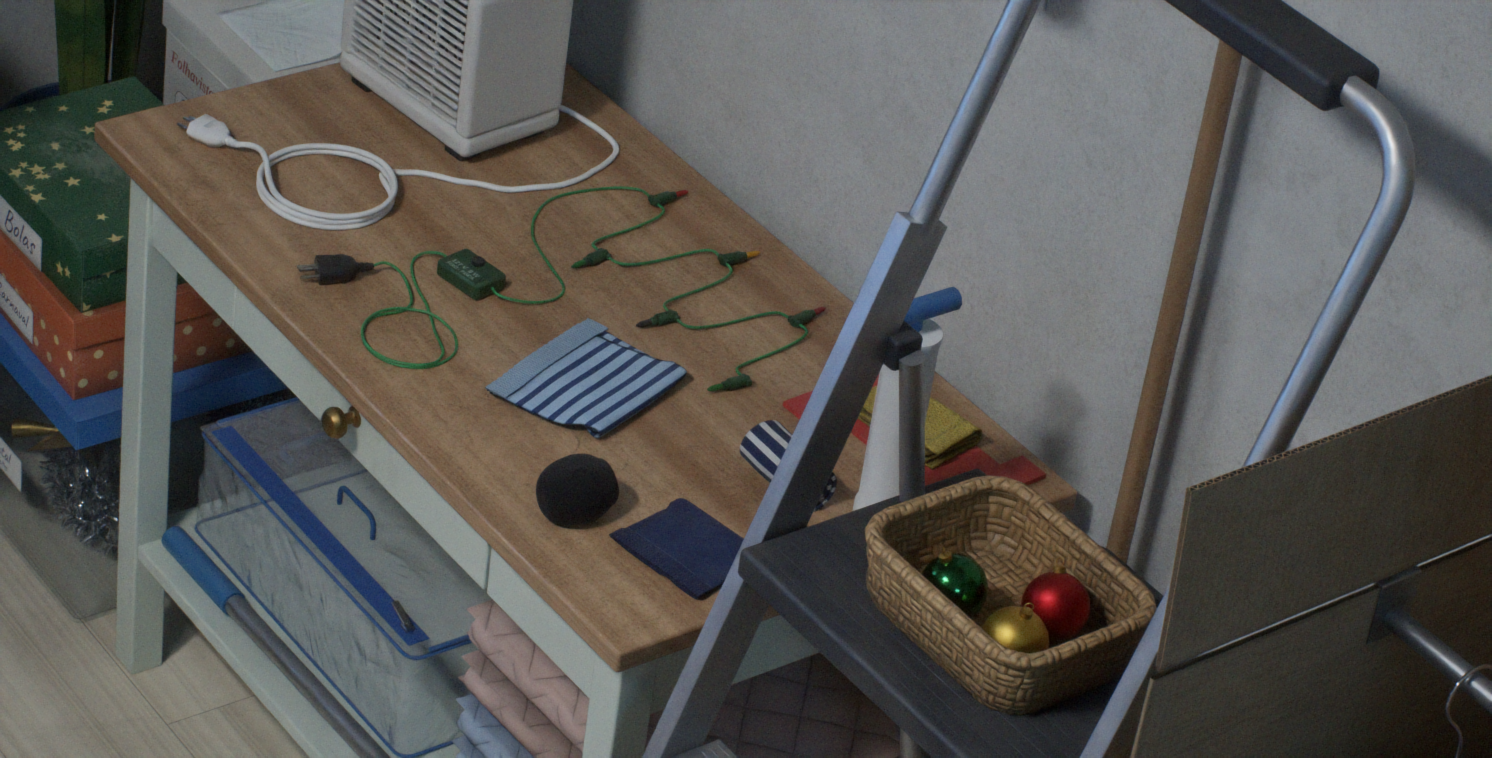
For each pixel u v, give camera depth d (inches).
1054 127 135.48
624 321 143.55
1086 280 136.24
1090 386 137.65
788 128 149.44
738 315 144.91
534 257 146.53
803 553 122.04
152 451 159.06
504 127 151.73
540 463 135.13
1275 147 125.87
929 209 118.80
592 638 127.70
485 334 141.61
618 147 153.91
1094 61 132.63
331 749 152.04
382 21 152.52
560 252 147.07
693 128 155.12
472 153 151.06
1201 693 106.22
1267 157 126.34
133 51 180.64
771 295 146.40
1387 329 123.57
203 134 150.03
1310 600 107.41
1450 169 119.13
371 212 146.50
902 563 117.76
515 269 145.64
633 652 126.94
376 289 143.23
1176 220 131.17
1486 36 116.22
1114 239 134.30
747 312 145.17
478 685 147.01
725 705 142.71
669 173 153.11
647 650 127.35
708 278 146.85
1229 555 103.72
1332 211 124.33
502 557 131.53
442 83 152.41
